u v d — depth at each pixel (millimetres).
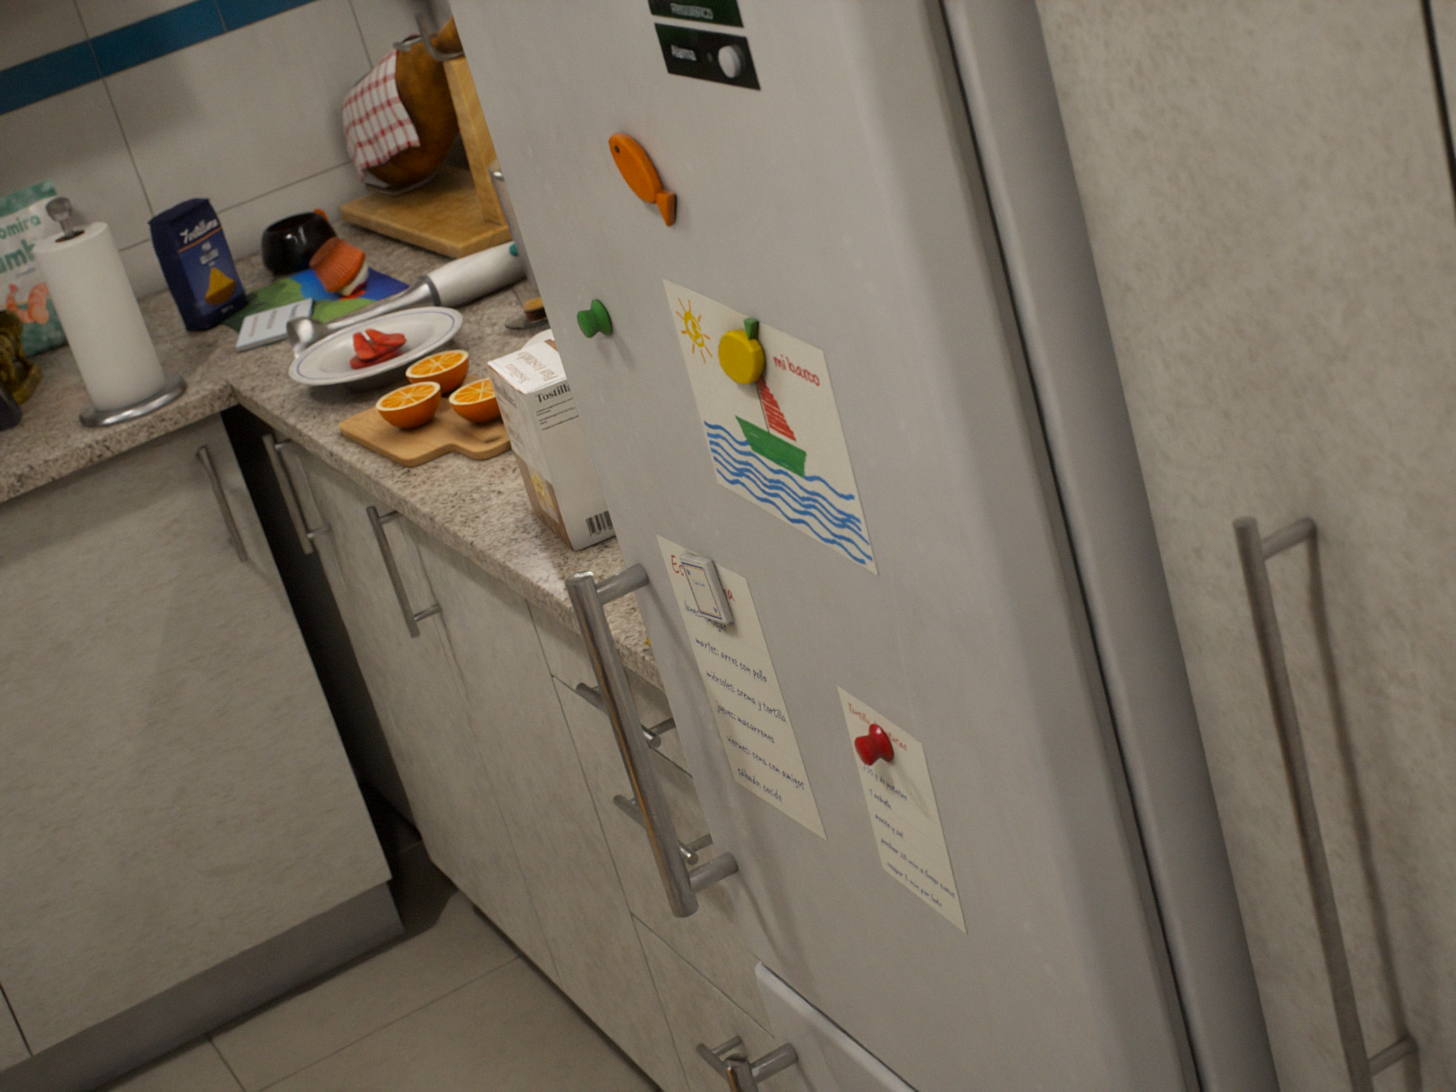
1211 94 1205
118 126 3792
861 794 1716
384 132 3691
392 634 3269
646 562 1917
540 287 1873
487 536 2579
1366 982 1421
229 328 3568
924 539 1457
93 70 3755
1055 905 1506
